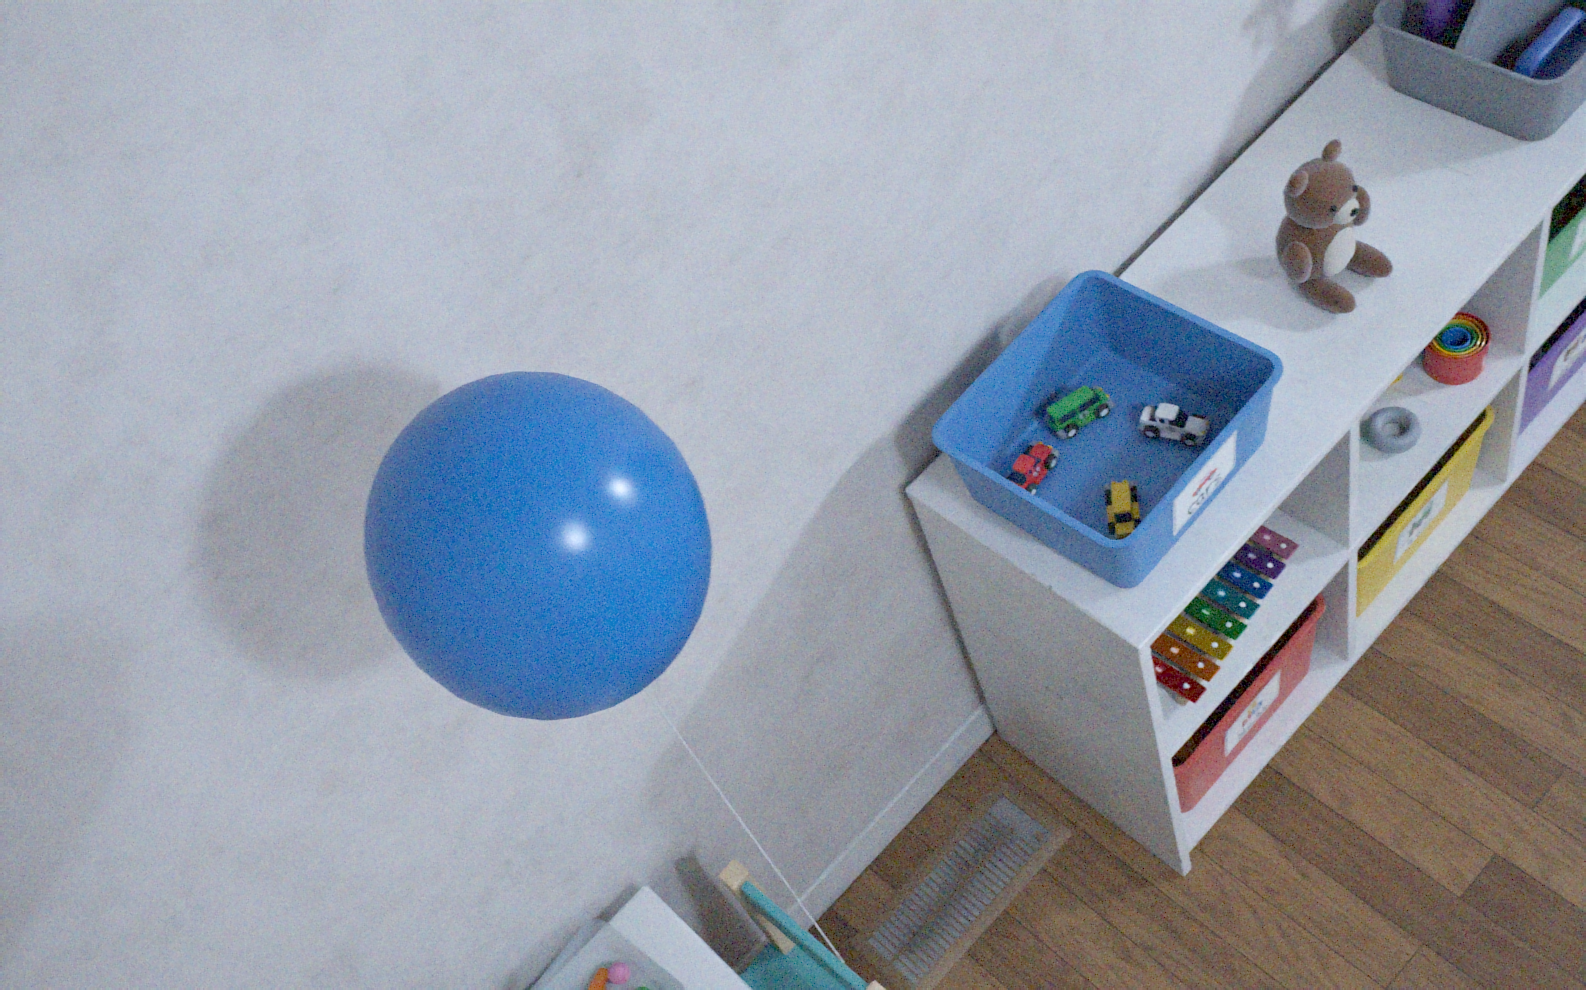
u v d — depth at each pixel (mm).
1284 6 2089
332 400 1363
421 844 1739
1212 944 2291
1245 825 2372
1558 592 2442
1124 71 1916
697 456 1731
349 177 1267
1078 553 1842
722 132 1517
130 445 1253
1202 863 2358
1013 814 2477
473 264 1394
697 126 1492
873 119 1654
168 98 1135
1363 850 2307
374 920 1749
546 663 1078
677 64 1438
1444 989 2177
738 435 1761
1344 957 2233
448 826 1755
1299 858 2325
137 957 1533
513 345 1472
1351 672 2459
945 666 2359
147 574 1323
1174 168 2103
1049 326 1943
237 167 1197
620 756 1911
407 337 1384
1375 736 2394
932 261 1844
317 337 1321
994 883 2419
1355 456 1989
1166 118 2030
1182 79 2010
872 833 2447
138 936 1520
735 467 1785
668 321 1595
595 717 1839
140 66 1110
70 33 1068
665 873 2113
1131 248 2129
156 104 1131
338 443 1391
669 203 1516
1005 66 1758
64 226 1130
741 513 1835
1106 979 2303
